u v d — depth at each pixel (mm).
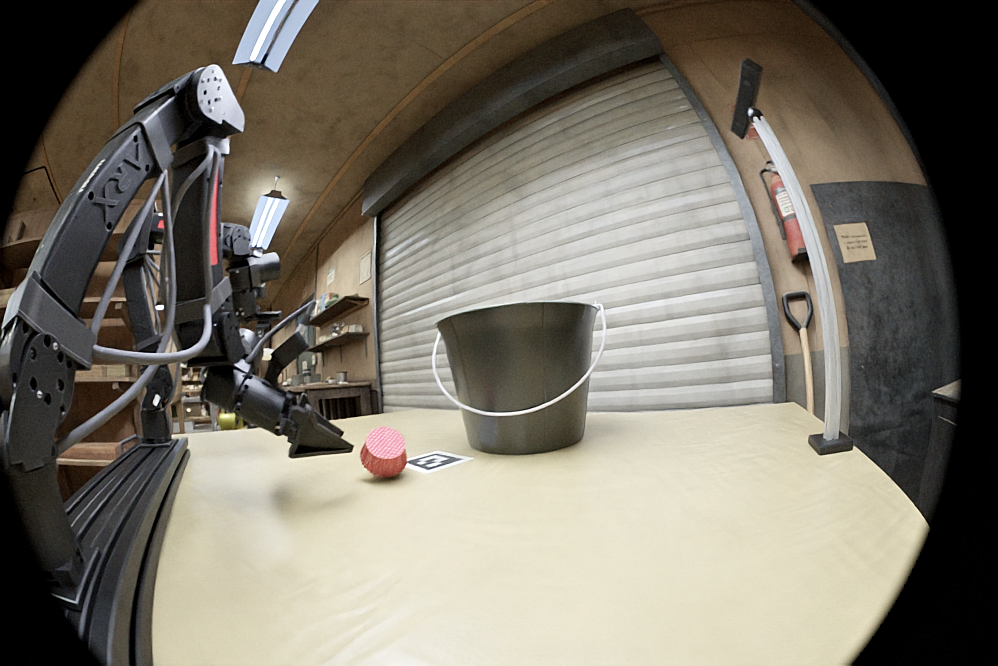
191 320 216
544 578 163
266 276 537
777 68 399
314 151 2081
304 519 253
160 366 340
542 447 478
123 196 81
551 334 463
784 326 708
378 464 378
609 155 1127
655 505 232
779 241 689
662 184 974
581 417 516
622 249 1119
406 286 2163
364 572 175
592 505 263
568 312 466
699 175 856
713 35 571
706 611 87
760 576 89
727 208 800
